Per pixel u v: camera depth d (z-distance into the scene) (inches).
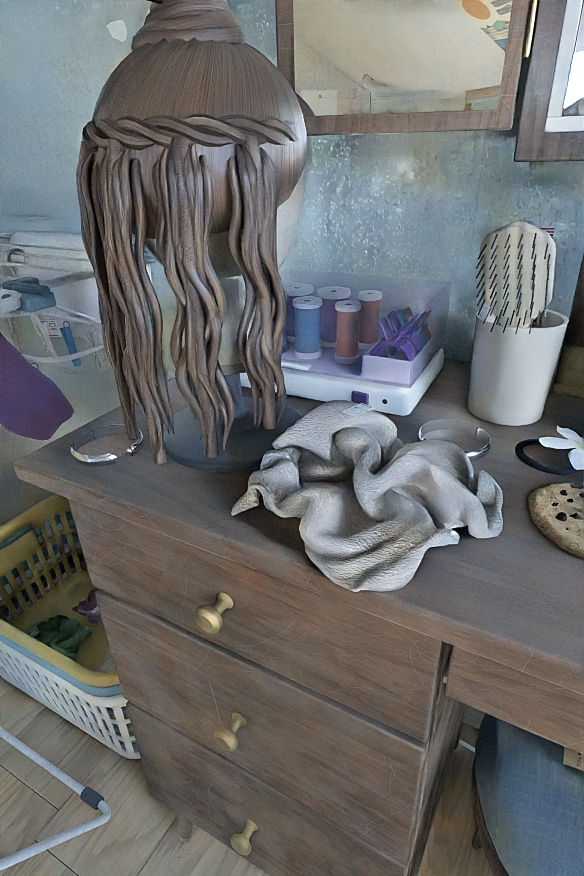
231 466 18.71
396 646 15.22
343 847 22.07
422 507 15.35
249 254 14.52
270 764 22.05
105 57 31.97
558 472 18.07
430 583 13.89
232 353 18.01
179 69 13.23
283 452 17.50
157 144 13.23
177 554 18.68
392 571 13.10
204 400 16.08
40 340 47.27
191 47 13.58
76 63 33.14
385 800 18.98
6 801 37.42
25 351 49.11
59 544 51.03
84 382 46.79
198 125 13.19
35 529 48.72
